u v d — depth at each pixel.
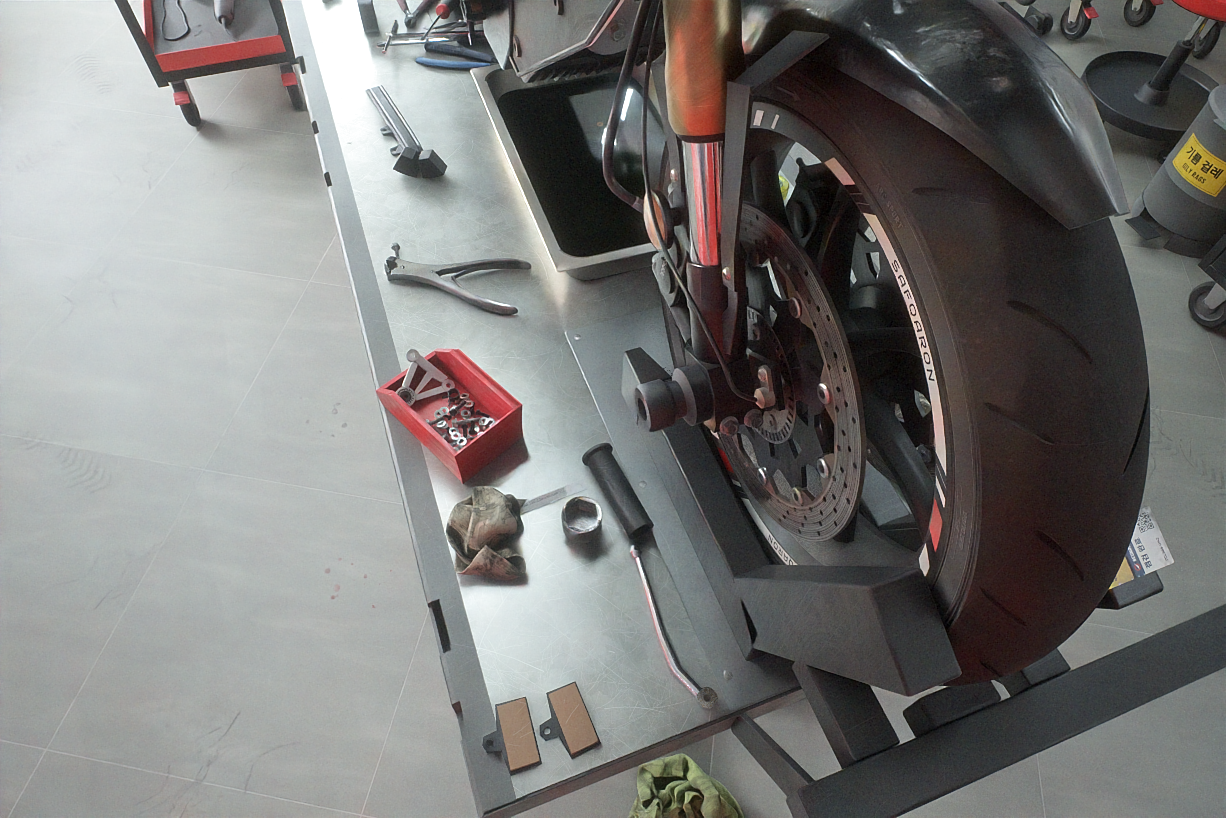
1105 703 0.651
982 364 0.434
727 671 0.835
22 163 2.342
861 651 0.557
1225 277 1.930
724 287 0.621
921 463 0.629
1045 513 0.445
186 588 1.587
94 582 1.590
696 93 0.542
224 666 1.499
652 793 1.351
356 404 1.861
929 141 0.443
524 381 1.055
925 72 0.434
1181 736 1.467
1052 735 0.635
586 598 0.880
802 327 0.598
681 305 0.772
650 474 0.975
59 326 1.979
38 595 1.571
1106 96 2.498
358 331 1.993
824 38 0.472
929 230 0.441
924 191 0.445
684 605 0.877
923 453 0.718
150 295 2.047
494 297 1.143
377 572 1.617
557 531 0.927
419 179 1.293
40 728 1.426
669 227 0.639
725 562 0.810
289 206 2.261
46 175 2.313
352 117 1.386
